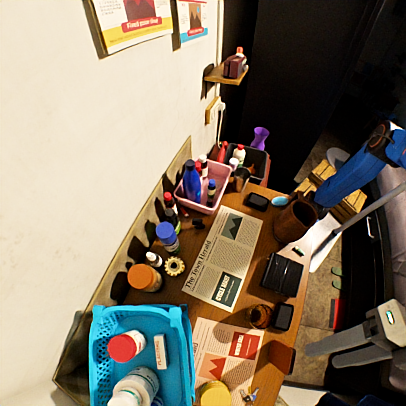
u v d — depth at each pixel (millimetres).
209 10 445
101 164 314
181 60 436
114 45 208
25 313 195
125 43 224
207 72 655
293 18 464
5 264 162
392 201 800
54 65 154
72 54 168
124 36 214
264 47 624
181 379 269
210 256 612
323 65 564
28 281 202
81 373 331
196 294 540
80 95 213
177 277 577
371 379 431
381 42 1818
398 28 1439
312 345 205
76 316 332
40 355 221
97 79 228
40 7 98
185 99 562
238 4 684
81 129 241
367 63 2260
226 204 732
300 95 738
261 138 924
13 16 82
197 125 770
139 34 239
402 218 693
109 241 412
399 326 100
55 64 154
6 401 128
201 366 409
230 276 569
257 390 349
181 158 701
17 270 181
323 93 668
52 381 244
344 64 509
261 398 333
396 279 596
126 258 509
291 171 1178
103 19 166
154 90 384
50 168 210
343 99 3072
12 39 94
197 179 597
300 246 611
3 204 152
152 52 315
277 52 618
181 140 655
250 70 748
